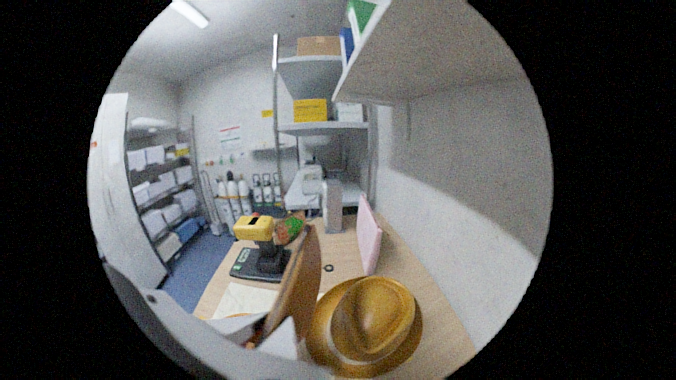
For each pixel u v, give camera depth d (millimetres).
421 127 358
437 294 212
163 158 1016
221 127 1541
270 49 1269
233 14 448
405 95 341
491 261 101
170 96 1083
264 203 1652
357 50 164
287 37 1074
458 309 130
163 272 661
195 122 1470
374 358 88
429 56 119
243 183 1616
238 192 1756
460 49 62
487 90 93
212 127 1527
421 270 314
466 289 140
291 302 99
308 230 172
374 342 109
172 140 1370
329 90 1049
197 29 393
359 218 490
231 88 1396
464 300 128
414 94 315
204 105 1416
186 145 1426
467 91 150
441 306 171
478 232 162
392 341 97
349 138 1314
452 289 186
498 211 114
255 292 288
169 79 889
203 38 580
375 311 161
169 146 1321
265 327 66
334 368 96
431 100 282
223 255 1378
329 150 1711
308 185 855
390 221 609
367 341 114
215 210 1875
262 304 255
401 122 466
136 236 448
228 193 1623
